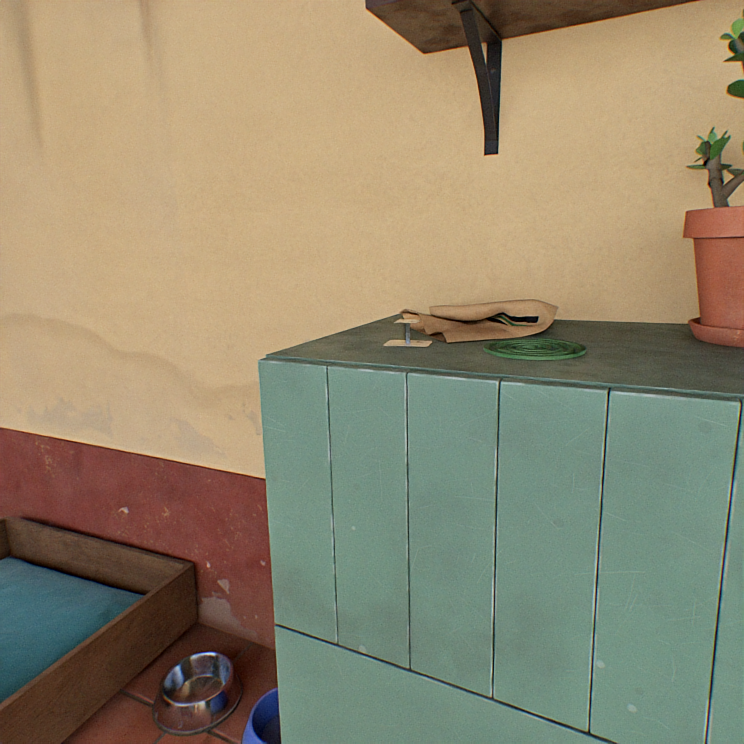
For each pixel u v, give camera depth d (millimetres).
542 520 565
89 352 1497
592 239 898
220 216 1215
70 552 1619
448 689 658
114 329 1437
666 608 529
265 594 1373
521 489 568
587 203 891
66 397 1579
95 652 1186
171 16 1166
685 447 493
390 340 779
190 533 1449
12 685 1168
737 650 509
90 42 1275
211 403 1340
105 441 1544
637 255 874
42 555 1677
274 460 706
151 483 1477
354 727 737
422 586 645
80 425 1577
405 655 676
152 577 1495
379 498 647
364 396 628
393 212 1037
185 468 1408
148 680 1319
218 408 1334
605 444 533
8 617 1352
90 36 1271
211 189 1211
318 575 712
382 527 653
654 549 523
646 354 651
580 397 523
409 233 1032
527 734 623
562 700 596
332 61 1031
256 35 1088
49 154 1408
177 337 1345
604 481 530
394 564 656
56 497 1676
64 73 1329
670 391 507
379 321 969
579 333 801
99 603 1400
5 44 1394
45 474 1677
